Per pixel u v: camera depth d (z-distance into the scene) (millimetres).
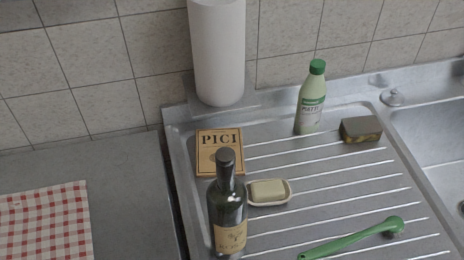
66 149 1036
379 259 857
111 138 1055
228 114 1094
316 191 959
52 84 918
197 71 860
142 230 897
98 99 978
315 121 1022
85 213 919
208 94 889
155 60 927
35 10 782
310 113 993
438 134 1232
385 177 979
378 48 1044
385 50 1055
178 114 1055
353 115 1100
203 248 870
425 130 1203
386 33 1012
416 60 1107
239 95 912
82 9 800
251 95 932
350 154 1020
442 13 1001
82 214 917
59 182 976
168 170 1244
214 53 798
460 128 1233
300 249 873
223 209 687
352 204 936
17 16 783
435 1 968
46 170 997
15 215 916
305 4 899
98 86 949
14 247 870
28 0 764
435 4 975
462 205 1266
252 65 999
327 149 1032
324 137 1056
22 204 925
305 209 930
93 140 1079
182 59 941
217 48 789
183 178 978
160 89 995
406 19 991
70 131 1038
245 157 1021
